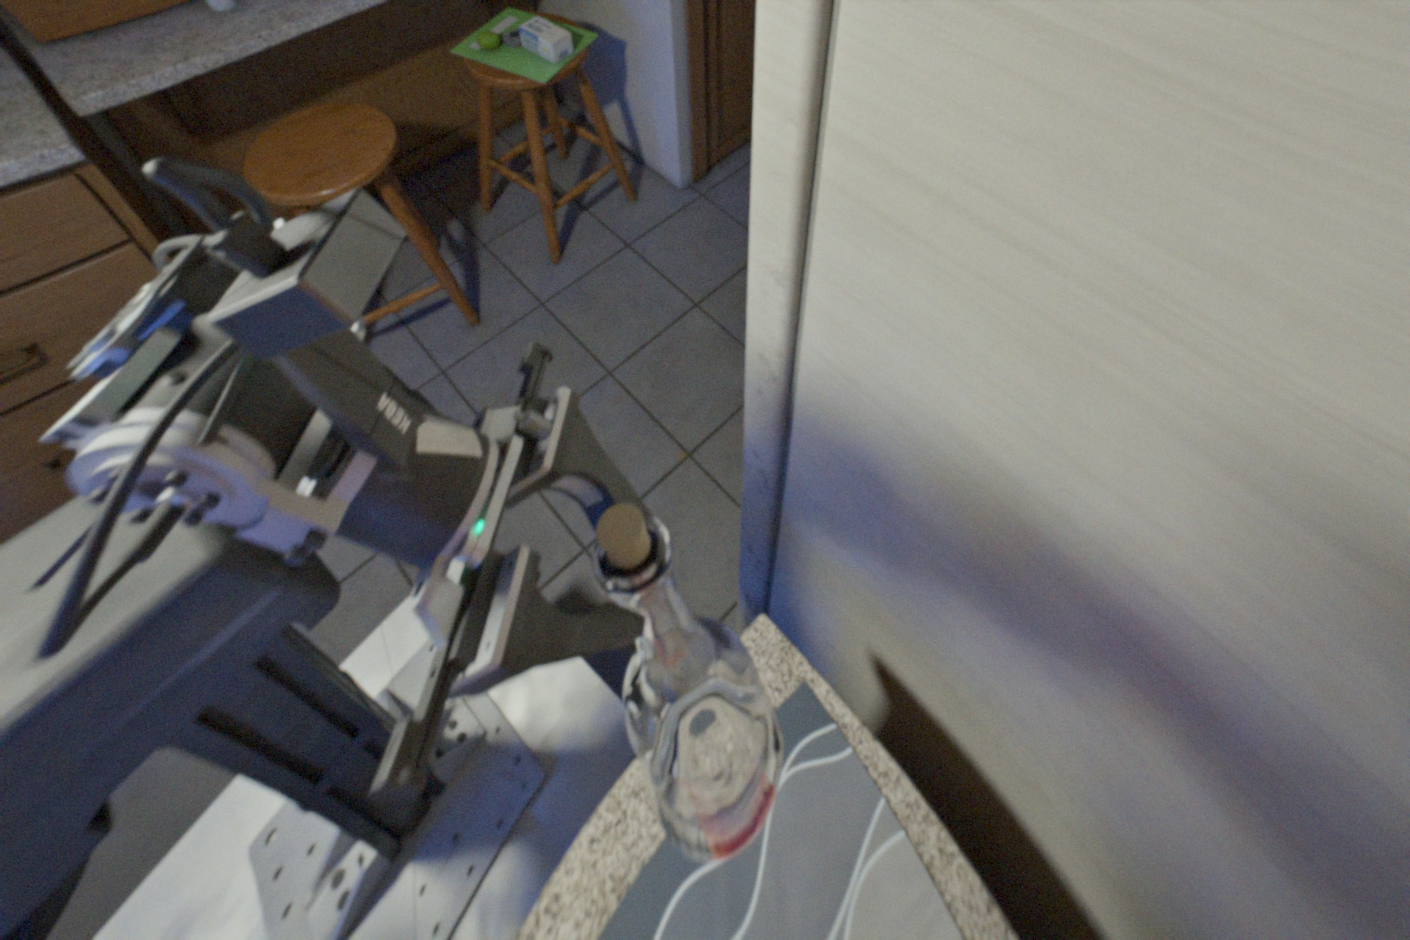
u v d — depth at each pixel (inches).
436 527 11.67
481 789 39.81
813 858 25.20
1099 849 27.25
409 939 37.39
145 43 59.78
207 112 78.46
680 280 87.46
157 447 9.87
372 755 33.24
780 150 21.28
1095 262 15.24
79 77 56.45
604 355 80.25
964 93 15.61
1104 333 15.94
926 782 37.68
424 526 11.60
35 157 50.35
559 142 99.53
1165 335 14.83
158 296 12.06
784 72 19.50
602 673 59.18
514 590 11.69
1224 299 13.54
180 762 57.56
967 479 22.36
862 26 16.77
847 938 24.38
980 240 17.29
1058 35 13.47
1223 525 16.10
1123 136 13.48
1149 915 26.72
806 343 25.53
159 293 12.24
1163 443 16.18
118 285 58.03
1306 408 13.46
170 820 55.98
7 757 18.45
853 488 28.18
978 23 14.56
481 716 41.75
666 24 82.14
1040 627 23.31
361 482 11.21
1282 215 12.10
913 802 26.15
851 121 18.53
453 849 38.65
